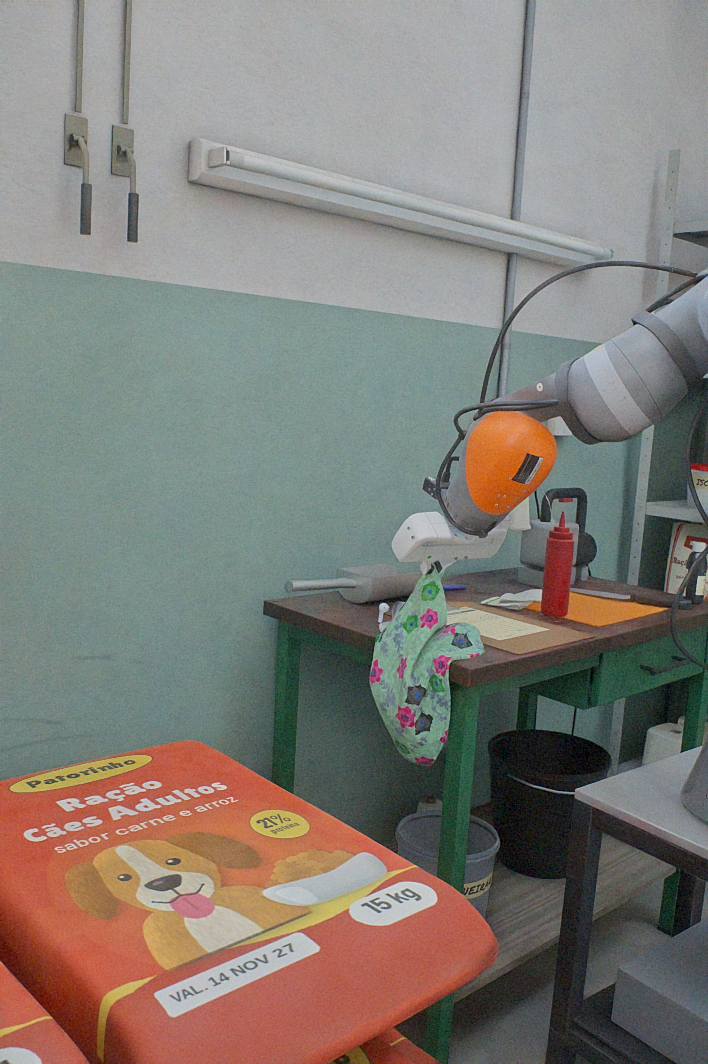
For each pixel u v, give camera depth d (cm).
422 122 203.0
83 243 156.1
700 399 302.4
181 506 177.0
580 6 232.9
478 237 214.1
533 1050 175.8
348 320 197.5
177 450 174.5
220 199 172.4
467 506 142.4
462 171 213.6
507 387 235.9
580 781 199.5
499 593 206.9
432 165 207.0
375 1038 104.4
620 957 207.7
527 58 220.0
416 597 156.7
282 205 181.9
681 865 133.2
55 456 158.6
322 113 184.8
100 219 157.5
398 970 99.7
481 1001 189.9
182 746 151.5
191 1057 83.7
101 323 160.5
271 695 199.1
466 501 142.1
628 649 183.7
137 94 158.3
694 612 198.4
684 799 143.6
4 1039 81.3
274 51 175.1
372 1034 94.2
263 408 186.3
